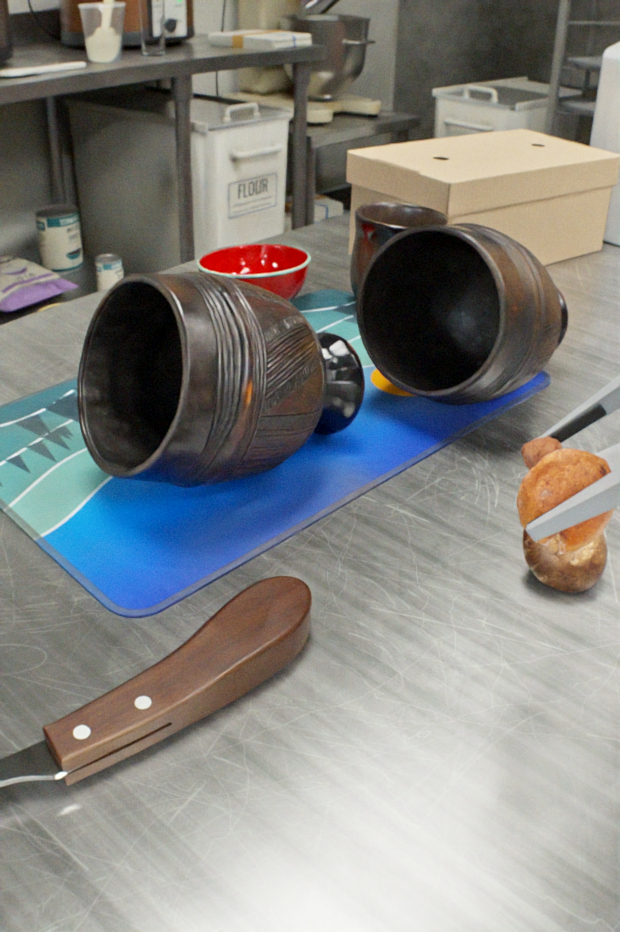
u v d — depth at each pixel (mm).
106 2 1928
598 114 926
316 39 2661
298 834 323
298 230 953
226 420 444
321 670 398
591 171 854
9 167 2566
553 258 883
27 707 373
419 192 766
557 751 358
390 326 615
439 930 289
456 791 341
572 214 870
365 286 575
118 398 522
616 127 897
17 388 626
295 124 2433
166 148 2314
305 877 307
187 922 290
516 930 288
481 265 617
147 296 499
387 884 305
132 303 499
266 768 350
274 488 520
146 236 2548
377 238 709
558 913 294
